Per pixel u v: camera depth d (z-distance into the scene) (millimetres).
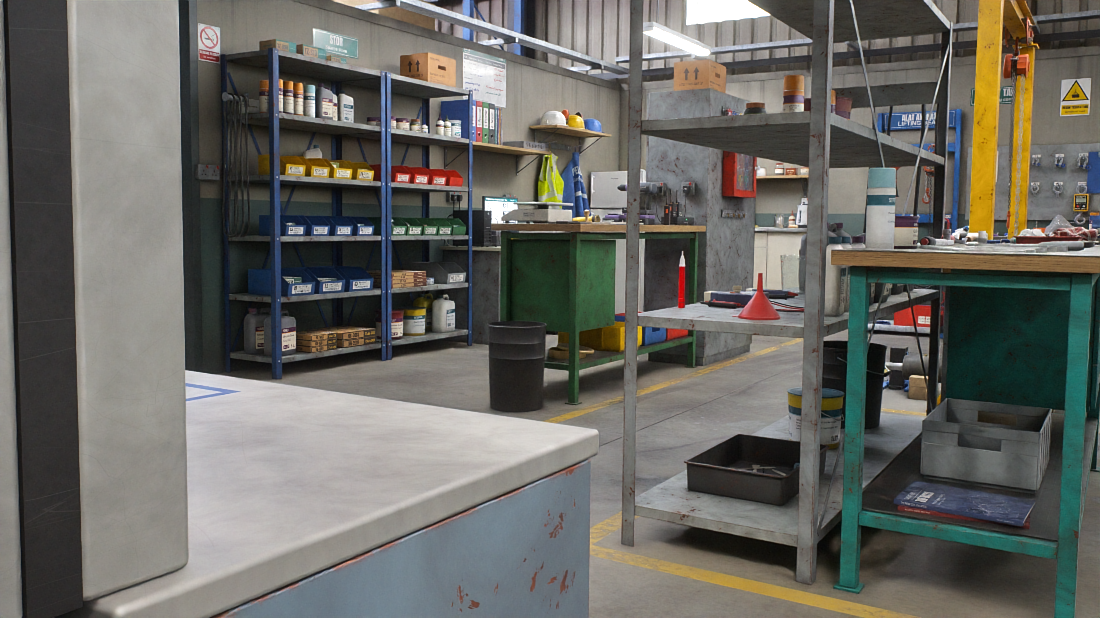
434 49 7109
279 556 318
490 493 423
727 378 5563
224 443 467
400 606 373
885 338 7680
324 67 5667
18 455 252
